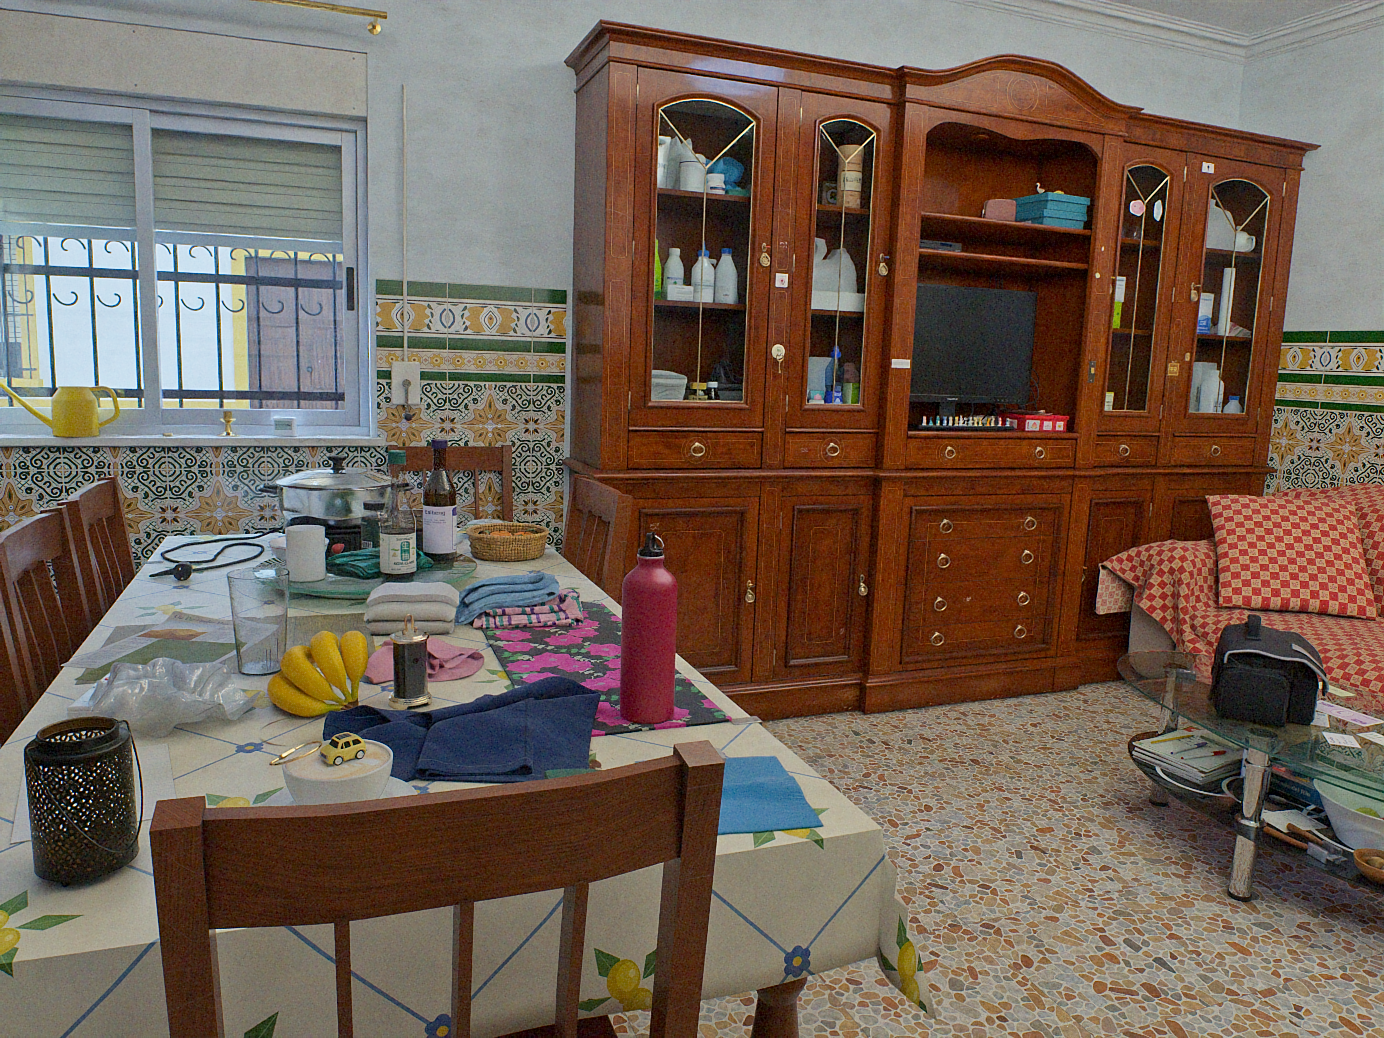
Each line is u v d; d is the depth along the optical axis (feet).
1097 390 12.054
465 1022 2.409
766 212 10.276
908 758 10.261
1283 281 13.122
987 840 8.511
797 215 10.409
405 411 10.374
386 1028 2.823
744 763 3.903
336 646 4.364
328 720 3.960
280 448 10.123
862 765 10.040
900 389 11.025
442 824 2.240
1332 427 12.884
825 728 11.033
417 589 5.639
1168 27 13.115
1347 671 9.633
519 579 5.949
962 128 11.456
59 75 8.958
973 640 12.005
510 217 10.621
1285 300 13.191
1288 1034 6.039
